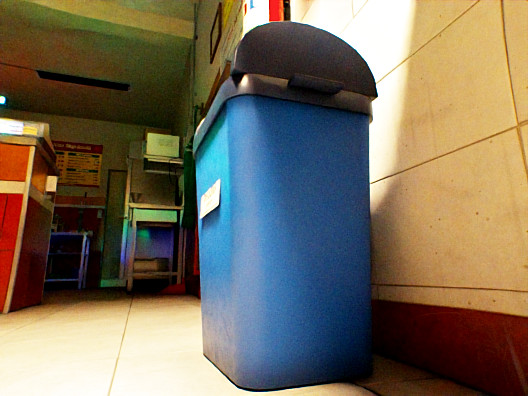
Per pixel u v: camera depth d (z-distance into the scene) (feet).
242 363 1.565
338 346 1.674
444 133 1.815
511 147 1.494
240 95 1.736
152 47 14.523
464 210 1.679
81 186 19.958
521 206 1.443
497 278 1.516
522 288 1.428
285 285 1.631
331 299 1.703
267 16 3.613
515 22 1.541
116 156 20.958
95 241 19.552
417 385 1.605
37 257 7.063
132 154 15.447
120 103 19.105
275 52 1.827
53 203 8.031
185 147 10.435
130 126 21.626
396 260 2.091
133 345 2.627
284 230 1.676
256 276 1.598
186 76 14.969
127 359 2.181
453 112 1.771
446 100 1.817
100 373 1.890
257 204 1.653
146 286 14.497
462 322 1.659
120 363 2.086
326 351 1.649
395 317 2.077
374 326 2.250
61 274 17.218
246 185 1.669
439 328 1.778
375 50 2.412
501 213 1.513
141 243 14.741
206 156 2.236
